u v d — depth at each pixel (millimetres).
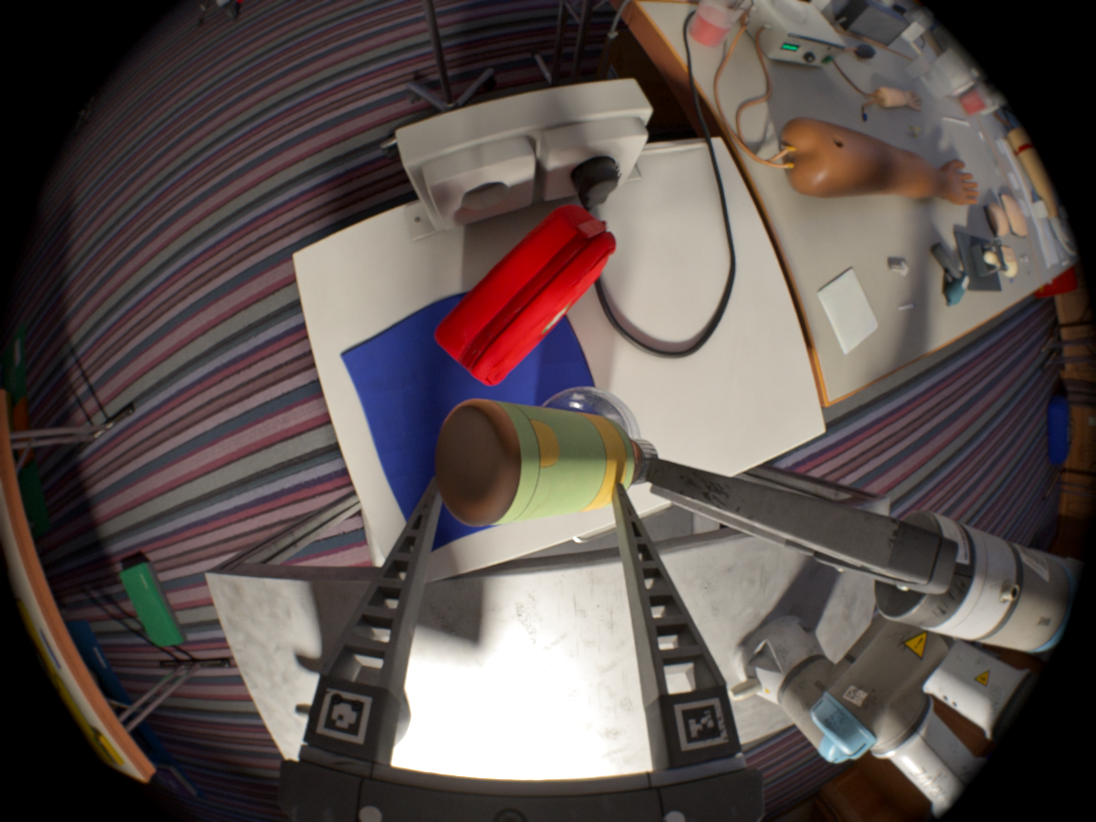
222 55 985
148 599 1029
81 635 1042
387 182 1107
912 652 164
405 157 232
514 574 423
